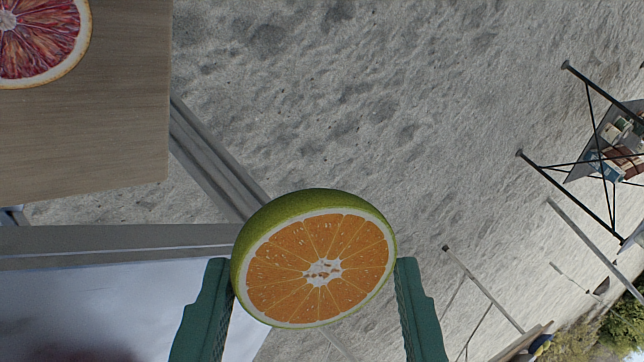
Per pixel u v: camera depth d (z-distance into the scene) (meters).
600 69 2.698
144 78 0.337
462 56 1.765
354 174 1.774
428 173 2.135
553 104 2.568
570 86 2.570
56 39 0.252
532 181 3.096
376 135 1.717
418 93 1.727
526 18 1.889
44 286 0.379
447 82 1.804
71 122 0.323
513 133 2.462
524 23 1.902
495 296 4.327
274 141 1.412
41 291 0.380
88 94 0.319
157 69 0.339
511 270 4.134
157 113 0.359
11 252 0.367
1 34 0.234
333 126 1.540
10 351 0.396
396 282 0.258
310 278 0.236
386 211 2.097
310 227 0.218
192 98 1.153
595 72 2.678
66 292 0.396
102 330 0.449
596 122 3.213
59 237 0.402
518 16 1.845
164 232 0.476
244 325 0.602
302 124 1.444
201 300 0.212
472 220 2.827
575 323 10.379
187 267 0.472
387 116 1.691
